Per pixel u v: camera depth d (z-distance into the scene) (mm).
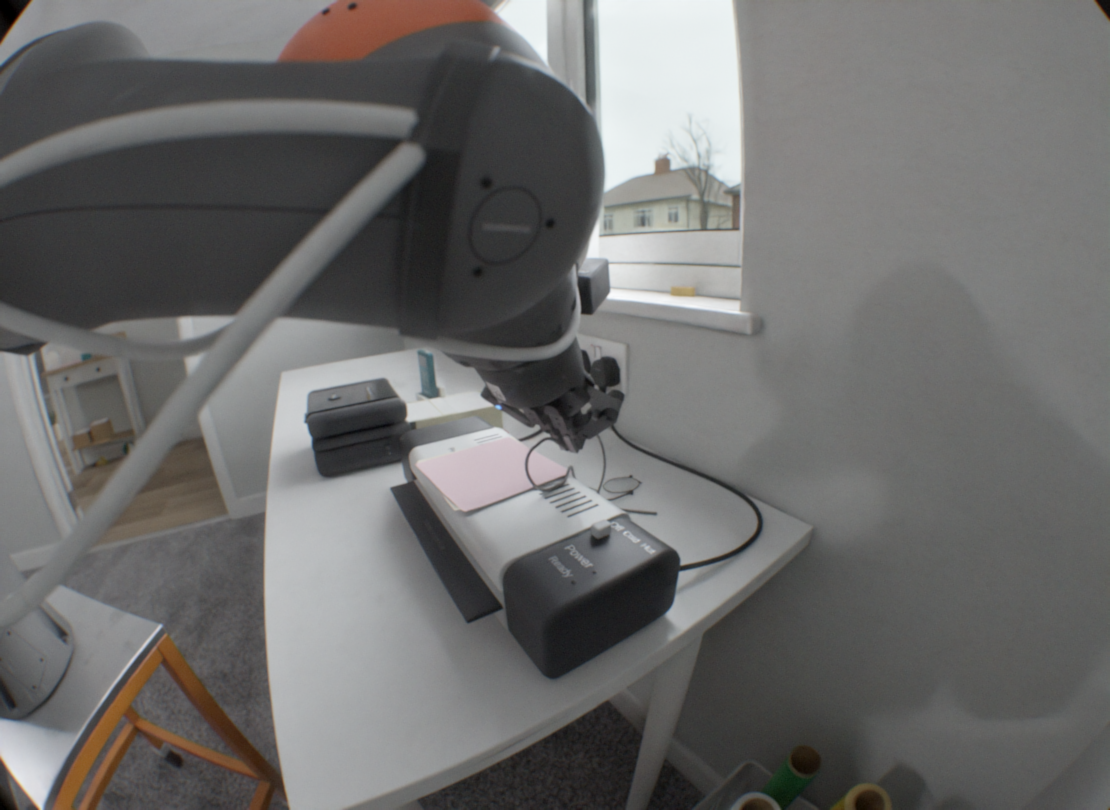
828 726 445
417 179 89
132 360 2190
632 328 648
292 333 1650
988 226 234
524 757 800
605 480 565
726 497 512
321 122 71
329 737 216
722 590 358
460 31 108
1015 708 227
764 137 390
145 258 79
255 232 87
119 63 50
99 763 451
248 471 1674
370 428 588
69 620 332
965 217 249
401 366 1237
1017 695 228
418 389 995
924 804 299
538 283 153
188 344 120
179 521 1592
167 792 497
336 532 446
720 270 653
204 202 77
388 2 106
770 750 540
